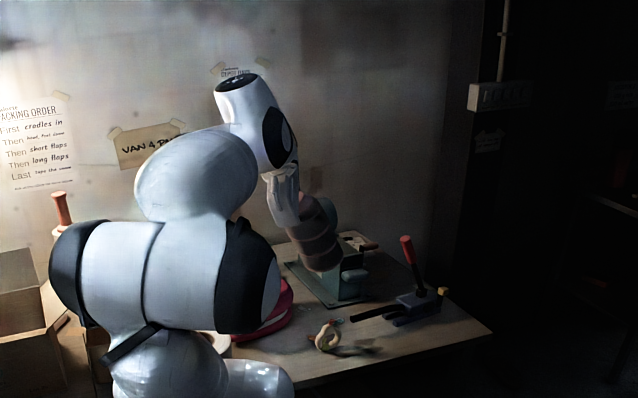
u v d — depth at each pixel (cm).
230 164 55.2
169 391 54.2
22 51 146.5
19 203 170.0
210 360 58.4
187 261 49.2
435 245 211.1
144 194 53.9
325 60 166.5
